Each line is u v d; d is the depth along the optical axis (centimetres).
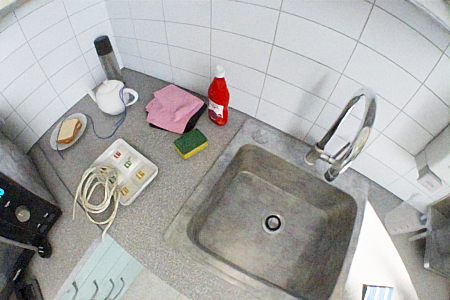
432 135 29.3
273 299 35.7
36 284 29.0
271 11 36.0
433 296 25.0
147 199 49.9
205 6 42.9
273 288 37.6
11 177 26.7
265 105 61.1
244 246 58.9
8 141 38.4
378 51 27.9
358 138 24.2
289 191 69.3
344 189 52.8
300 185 63.2
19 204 27.9
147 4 49.9
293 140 62.8
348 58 34.1
